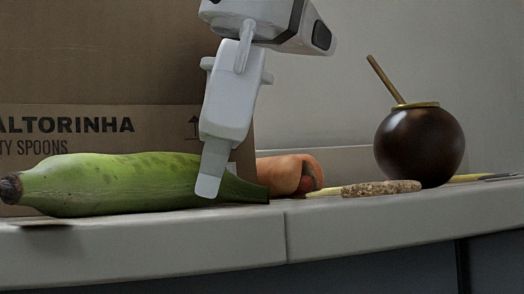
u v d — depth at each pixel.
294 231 0.400
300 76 1.175
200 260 0.375
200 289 0.418
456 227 0.448
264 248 0.391
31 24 0.715
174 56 0.776
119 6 0.752
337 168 1.141
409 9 1.302
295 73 1.173
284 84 1.160
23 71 0.712
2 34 0.704
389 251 0.477
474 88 1.326
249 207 0.572
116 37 0.750
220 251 0.380
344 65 1.215
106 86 0.746
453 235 0.445
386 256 0.475
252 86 0.585
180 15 0.779
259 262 0.388
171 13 0.775
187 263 0.371
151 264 0.364
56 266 0.344
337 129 1.181
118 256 0.358
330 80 1.197
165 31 0.772
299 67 1.178
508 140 1.335
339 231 0.412
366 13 1.259
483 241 0.506
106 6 0.746
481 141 1.305
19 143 0.699
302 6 0.673
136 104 0.759
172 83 0.775
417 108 0.764
